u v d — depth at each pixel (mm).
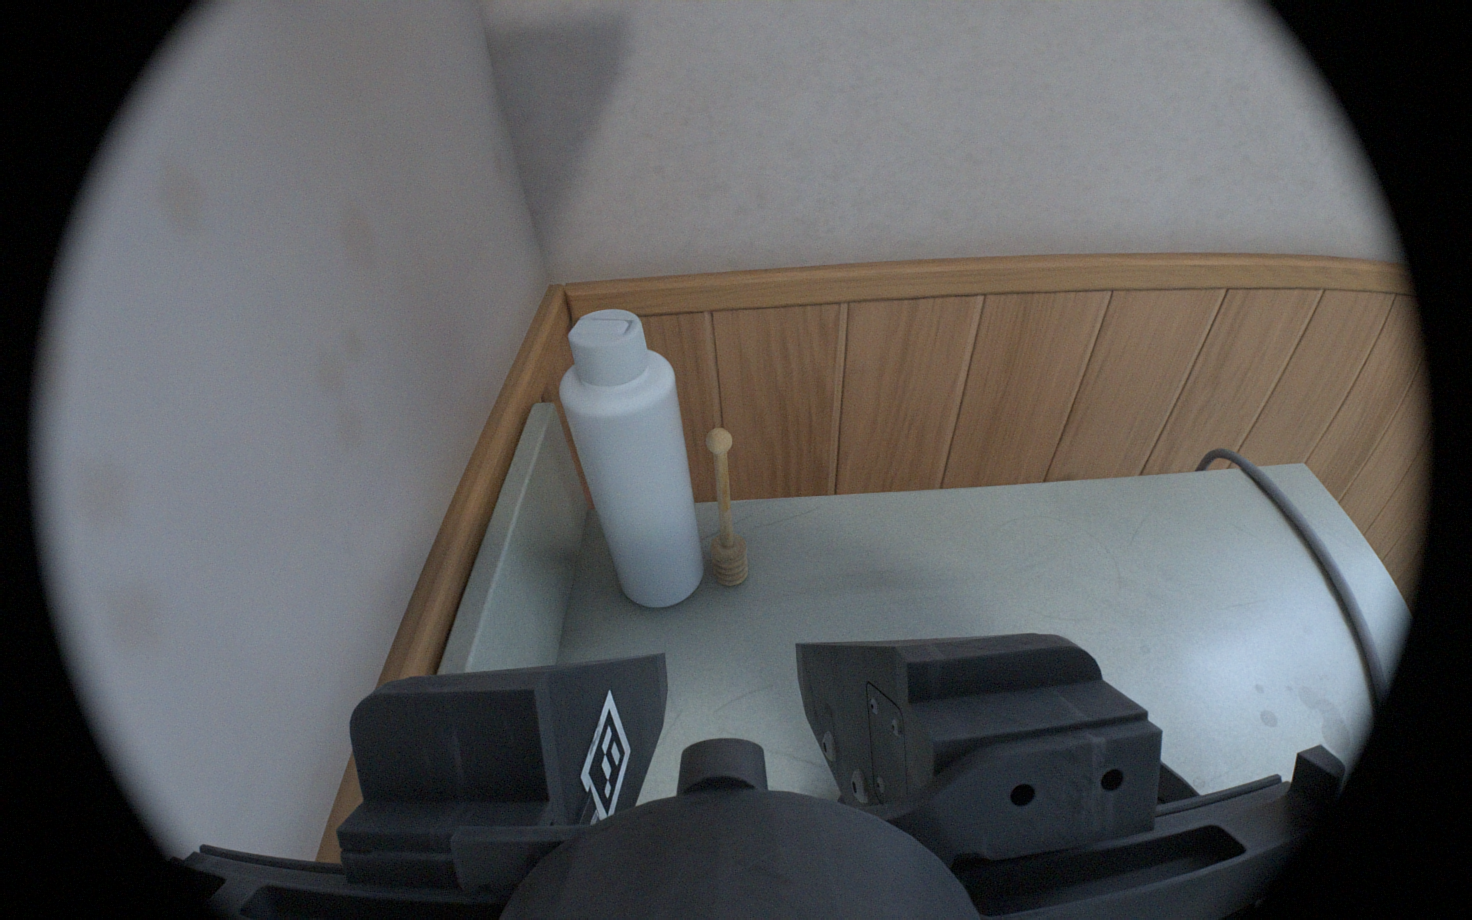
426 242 259
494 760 82
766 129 365
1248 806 74
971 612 323
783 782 264
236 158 149
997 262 416
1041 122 361
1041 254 422
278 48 161
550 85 345
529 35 326
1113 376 484
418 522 242
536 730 82
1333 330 451
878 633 317
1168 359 472
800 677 151
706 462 541
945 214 402
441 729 82
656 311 435
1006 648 83
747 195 393
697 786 59
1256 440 535
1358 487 588
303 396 178
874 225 407
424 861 75
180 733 121
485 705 82
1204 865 70
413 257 247
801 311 441
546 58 334
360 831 75
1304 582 313
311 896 72
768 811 56
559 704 91
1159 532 352
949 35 329
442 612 233
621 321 244
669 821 55
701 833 53
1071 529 360
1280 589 312
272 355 165
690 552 318
